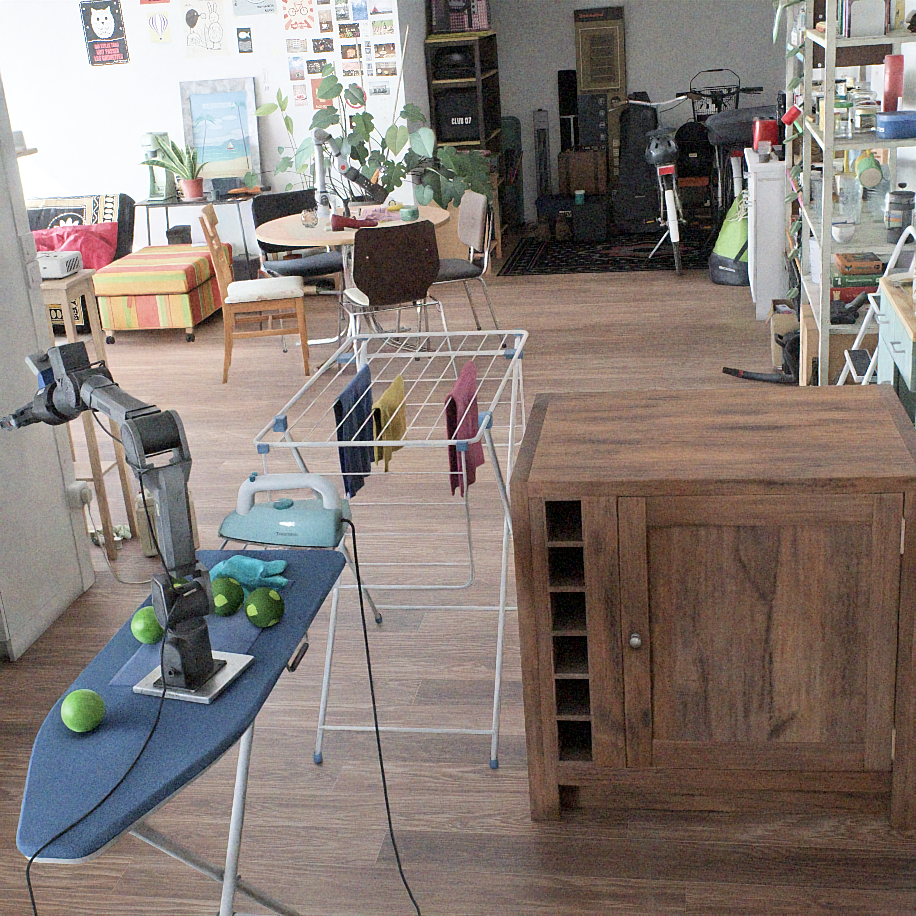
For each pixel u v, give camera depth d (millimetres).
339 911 2889
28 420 2339
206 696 2066
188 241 8948
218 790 3369
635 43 10334
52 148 9112
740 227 8152
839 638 2881
